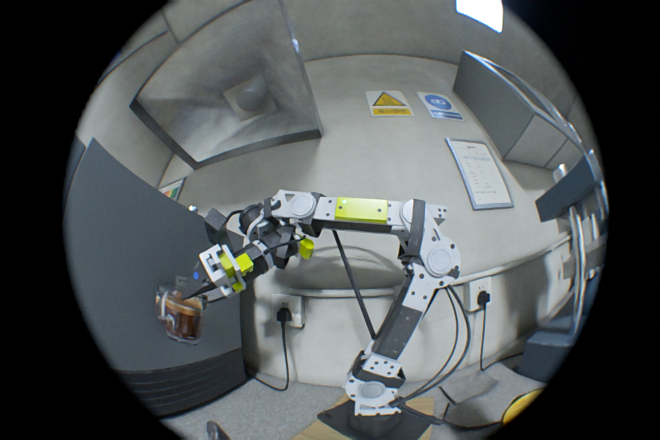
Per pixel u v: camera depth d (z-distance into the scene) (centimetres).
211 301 23.0
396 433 8.9
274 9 19.9
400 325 19.4
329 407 21.8
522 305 28.3
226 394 18.4
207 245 29.6
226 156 73.9
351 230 32.4
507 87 28.7
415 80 79.7
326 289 45.0
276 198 30.5
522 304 28.5
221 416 9.3
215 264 16.7
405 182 53.4
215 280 16.2
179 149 63.5
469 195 47.1
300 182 59.5
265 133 74.4
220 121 74.7
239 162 70.2
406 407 11.5
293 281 47.1
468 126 59.7
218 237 22.7
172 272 19.4
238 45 33.0
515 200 43.1
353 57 106.5
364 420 12.5
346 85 83.1
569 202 8.8
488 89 41.3
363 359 21.6
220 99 65.0
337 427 12.9
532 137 31.0
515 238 38.4
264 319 43.5
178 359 12.7
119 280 7.9
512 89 26.6
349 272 30.6
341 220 27.4
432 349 32.9
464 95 62.2
